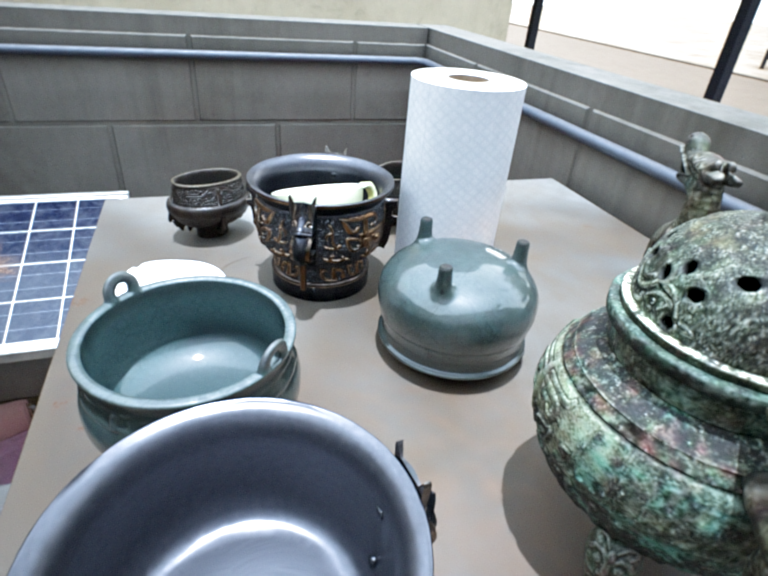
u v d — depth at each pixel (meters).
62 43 1.275
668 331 0.243
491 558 0.336
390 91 1.592
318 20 1.476
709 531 0.231
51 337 1.101
